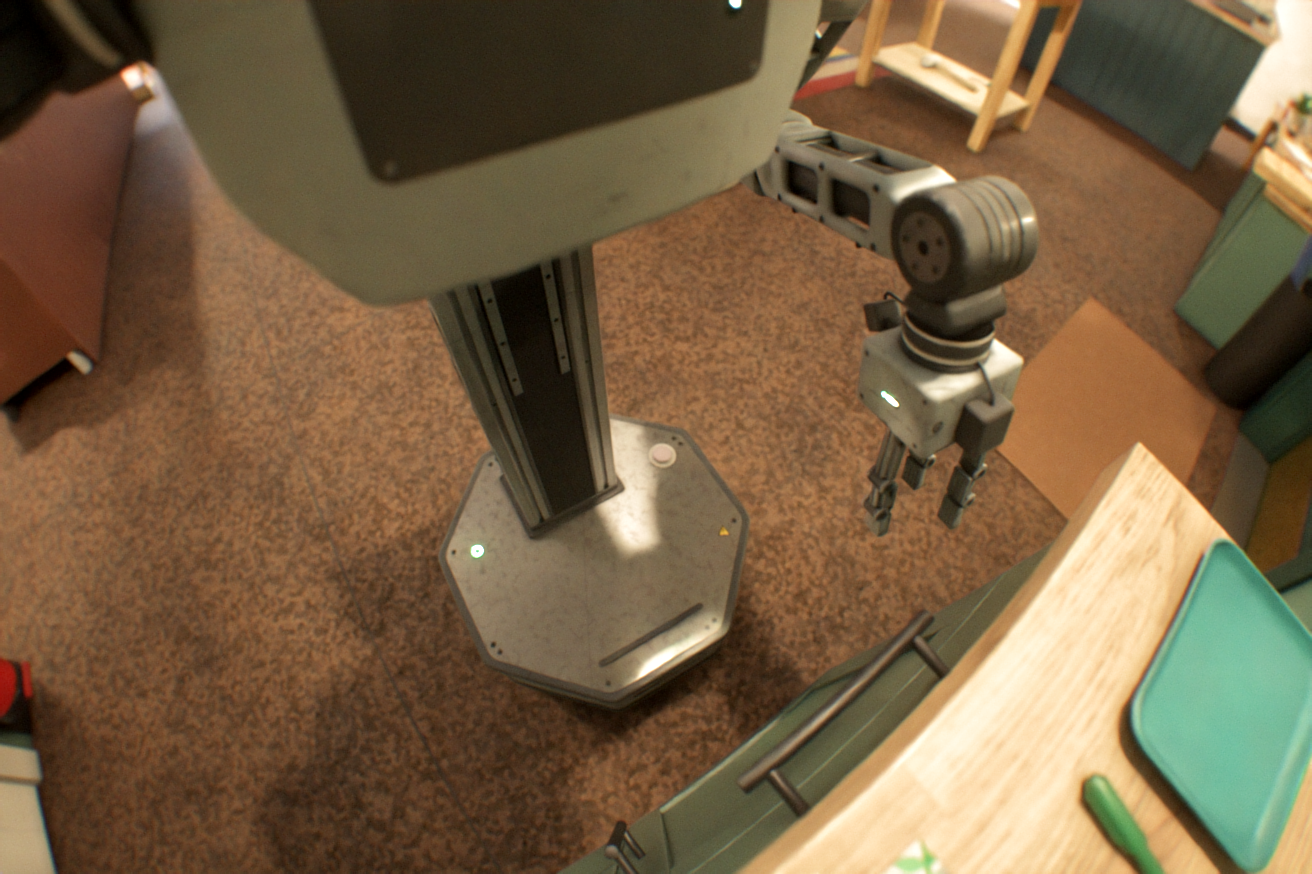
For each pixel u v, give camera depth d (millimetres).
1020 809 176
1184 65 2041
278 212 175
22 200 1186
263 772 852
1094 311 1577
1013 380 345
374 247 201
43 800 712
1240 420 1323
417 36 143
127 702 887
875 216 337
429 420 1330
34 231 1232
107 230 1850
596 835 837
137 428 1307
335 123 156
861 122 2219
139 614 1007
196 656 970
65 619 971
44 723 815
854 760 304
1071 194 2004
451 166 184
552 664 778
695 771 904
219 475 1230
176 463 1245
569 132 196
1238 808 152
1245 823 147
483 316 504
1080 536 246
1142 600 223
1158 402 1364
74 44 104
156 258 1764
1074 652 212
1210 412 1344
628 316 1522
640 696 881
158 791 791
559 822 848
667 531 901
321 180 171
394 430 1313
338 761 883
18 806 639
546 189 212
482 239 217
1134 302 1624
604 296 1566
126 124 2490
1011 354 342
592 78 183
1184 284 1709
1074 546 243
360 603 1069
